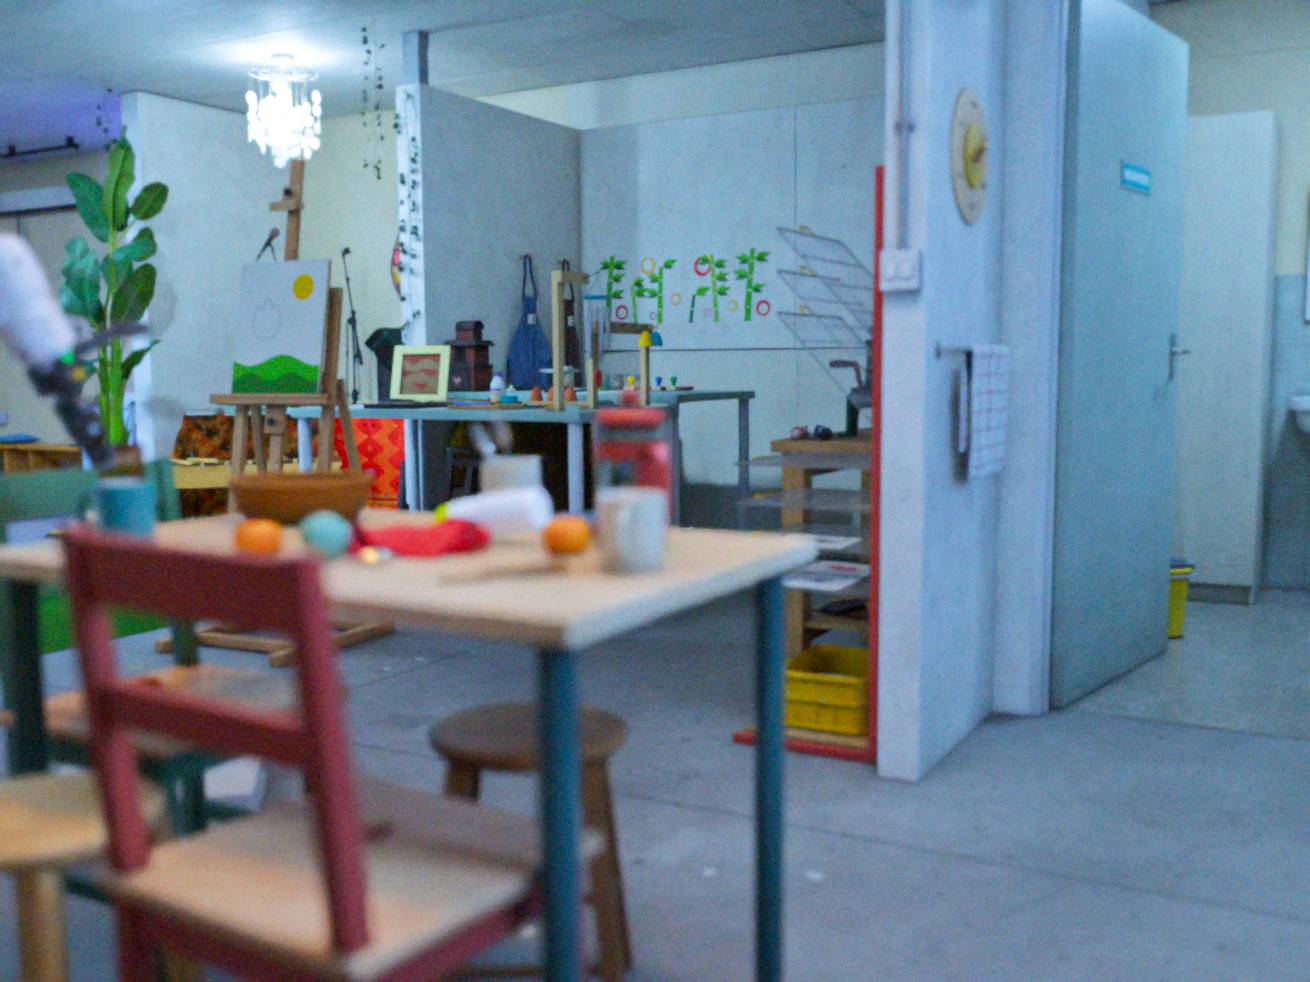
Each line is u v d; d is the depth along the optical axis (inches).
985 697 138.01
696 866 98.18
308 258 316.74
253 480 82.98
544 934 52.65
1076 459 139.62
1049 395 135.69
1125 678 154.42
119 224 268.41
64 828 58.75
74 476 82.99
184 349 289.77
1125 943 84.50
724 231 259.12
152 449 284.08
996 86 130.62
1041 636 137.79
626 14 219.87
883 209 116.99
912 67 111.34
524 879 52.63
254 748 46.38
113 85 271.08
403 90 229.06
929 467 116.05
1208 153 195.54
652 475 66.76
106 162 350.58
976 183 123.16
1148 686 150.52
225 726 47.10
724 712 141.58
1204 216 196.68
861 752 123.42
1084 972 80.54
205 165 292.56
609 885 70.75
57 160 360.83
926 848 101.42
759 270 256.10
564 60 252.86
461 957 50.73
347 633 176.67
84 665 51.17
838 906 90.72
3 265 67.56
